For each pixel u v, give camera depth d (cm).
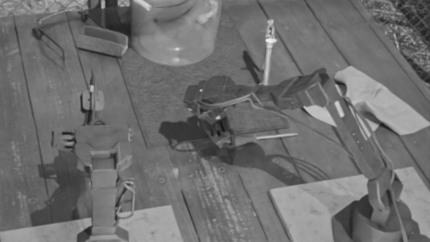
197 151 203.5
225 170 199.0
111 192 139.8
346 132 169.6
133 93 218.7
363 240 178.3
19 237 175.0
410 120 220.0
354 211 181.1
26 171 193.1
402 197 194.3
